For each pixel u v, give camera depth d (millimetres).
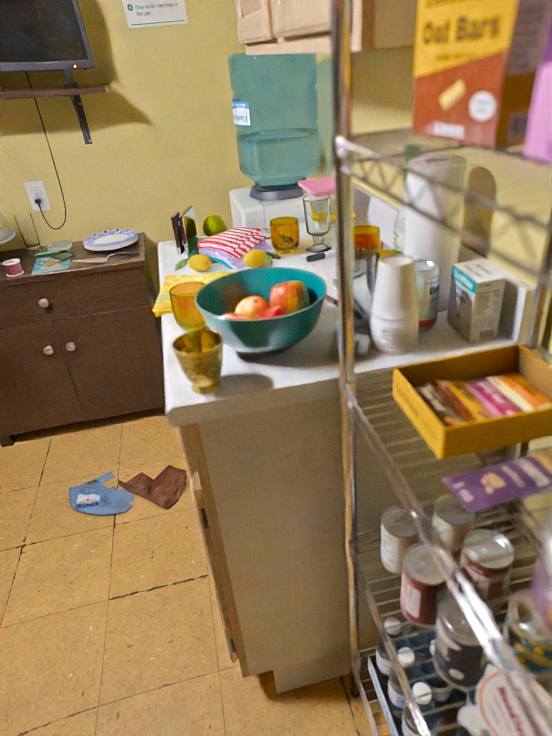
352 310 772
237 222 1812
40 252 2180
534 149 447
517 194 366
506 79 471
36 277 1945
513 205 346
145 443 2253
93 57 1982
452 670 775
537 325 860
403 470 1042
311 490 1015
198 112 2142
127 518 1891
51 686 1411
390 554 940
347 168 632
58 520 1912
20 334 2052
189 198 2298
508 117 489
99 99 2048
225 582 1092
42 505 1984
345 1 578
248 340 881
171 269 1398
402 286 866
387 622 1085
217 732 1280
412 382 788
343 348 801
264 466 959
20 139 2058
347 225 702
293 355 956
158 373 2266
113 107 2071
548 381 744
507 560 840
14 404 2193
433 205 945
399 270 855
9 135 2045
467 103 519
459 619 763
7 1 1764
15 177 2117
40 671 1447
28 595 1652
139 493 1974
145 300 2092
